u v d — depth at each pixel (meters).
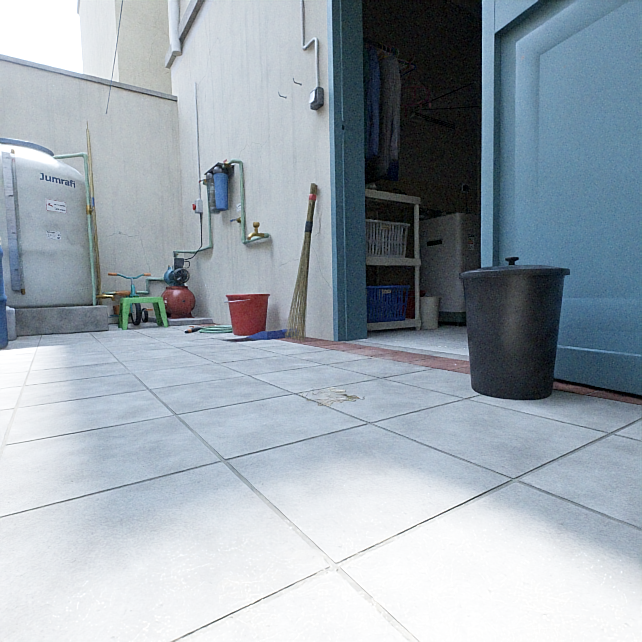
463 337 2.207
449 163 3.433
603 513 0.461
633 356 0.923
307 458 0.633
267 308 2.846
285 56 2.440
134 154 4.214
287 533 0.436
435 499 0.499
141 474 0.589
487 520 0.452
